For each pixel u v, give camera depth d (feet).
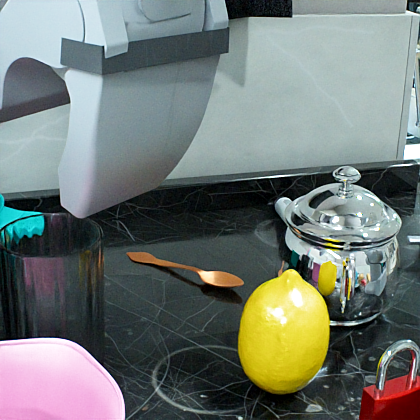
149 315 1.953
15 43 1.237
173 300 2.026
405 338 1.887
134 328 1.895
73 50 1.143
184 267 2.150
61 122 2.384
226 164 2.607
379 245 1.845
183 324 1.920
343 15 2.539
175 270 2.179
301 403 1.642
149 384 1.688
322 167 2.688
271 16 2.367
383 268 1.863
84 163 1.220
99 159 1.214
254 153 2.623
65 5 1.131
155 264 2.208
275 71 2.538
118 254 2.257
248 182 2.574
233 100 2.530
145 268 2.184
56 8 1.146
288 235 1.934
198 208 2.553
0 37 1.260
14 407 1.453
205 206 2.558
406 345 1.445
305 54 2.548
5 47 1.258
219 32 1.279
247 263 2.232
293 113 2.613
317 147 2.688
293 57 2.539
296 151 2.669
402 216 2.574
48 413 1.445
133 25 1.144
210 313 1.972
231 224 2.474
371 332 1.910
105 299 2.018
